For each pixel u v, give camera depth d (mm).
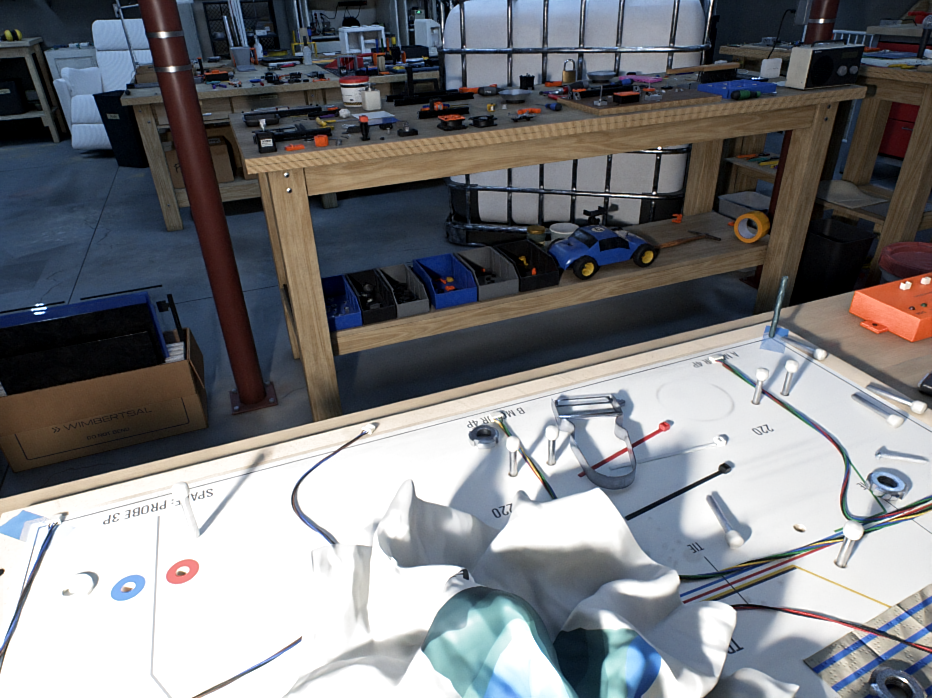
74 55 6019
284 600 420
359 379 2283
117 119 5005
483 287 2103
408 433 571
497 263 2279
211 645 393
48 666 385
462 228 3340
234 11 6181
